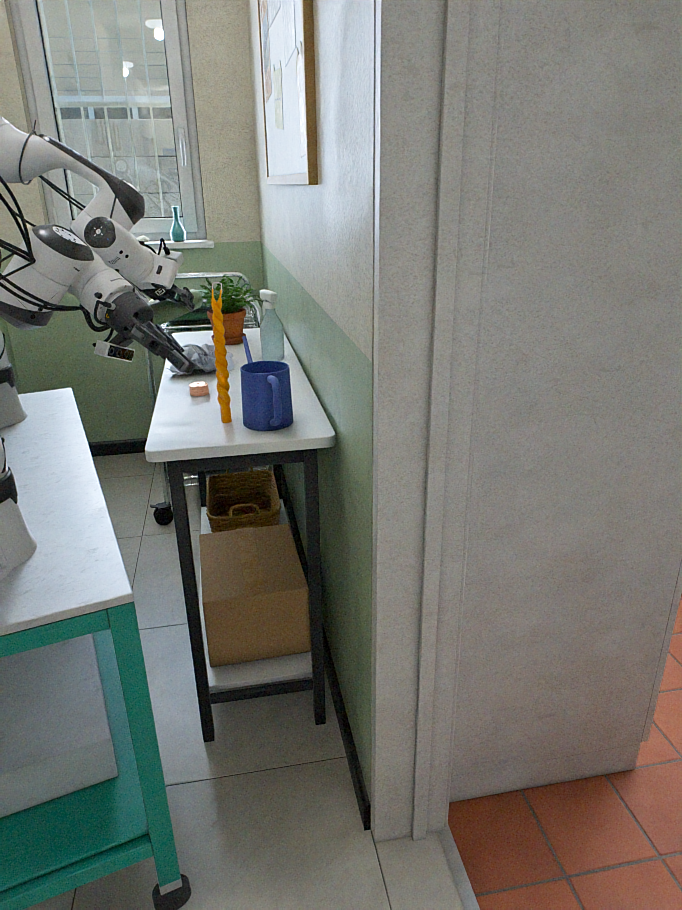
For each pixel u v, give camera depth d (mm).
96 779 1233
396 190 861
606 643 1336
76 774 1210
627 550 1251
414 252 896
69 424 1624
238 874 1295
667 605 1326
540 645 1304
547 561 1225
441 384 967
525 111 910
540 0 860
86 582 976
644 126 948
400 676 1188
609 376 1097
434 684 1211
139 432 3310
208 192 2941
